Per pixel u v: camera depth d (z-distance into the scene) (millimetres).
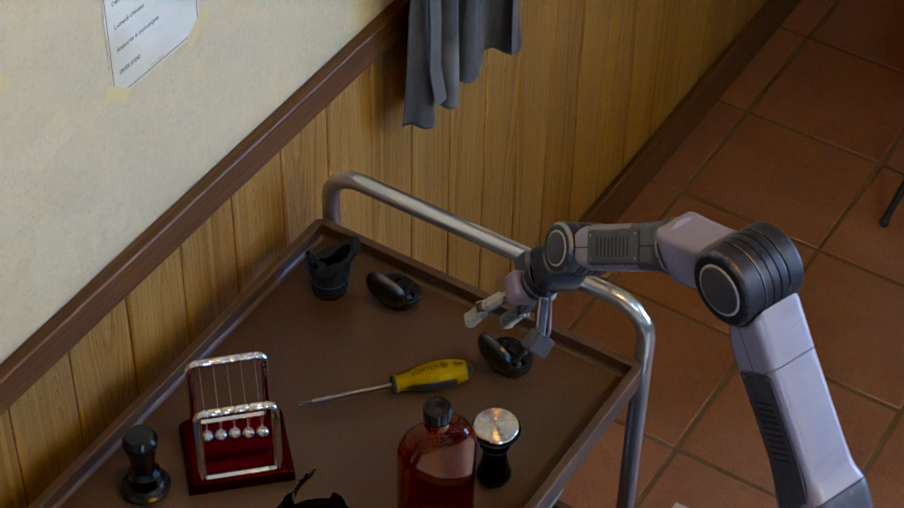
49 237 2278
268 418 2475
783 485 2000
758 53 4368
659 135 4000
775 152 4134
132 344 2543
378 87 2859
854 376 3690
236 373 2553
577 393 2537
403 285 2635
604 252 2109
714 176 4078
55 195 2256
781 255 1930
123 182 2368
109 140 2308
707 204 4020
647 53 3790
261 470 2414
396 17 2774
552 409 2518
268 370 2419
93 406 2513
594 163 3771
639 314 2508
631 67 3744
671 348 3733
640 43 3735
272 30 2533
